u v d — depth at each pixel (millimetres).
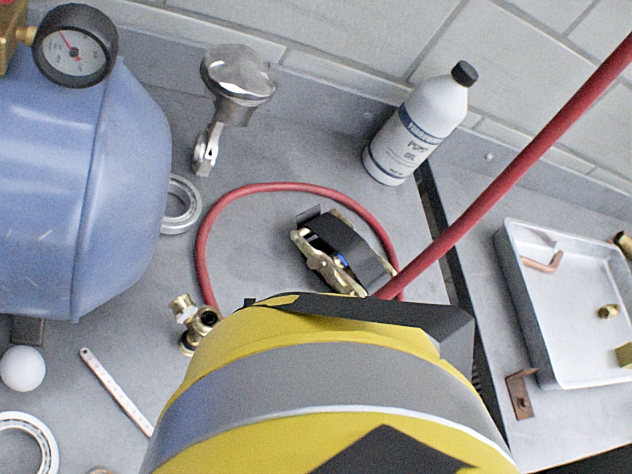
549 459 655
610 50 747
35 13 549
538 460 644
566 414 723
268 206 667
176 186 593
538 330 740
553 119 299
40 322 422
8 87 280
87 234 302
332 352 82
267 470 57
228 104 511
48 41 264
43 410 404
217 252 591
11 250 287
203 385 83
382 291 404
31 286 308
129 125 329
